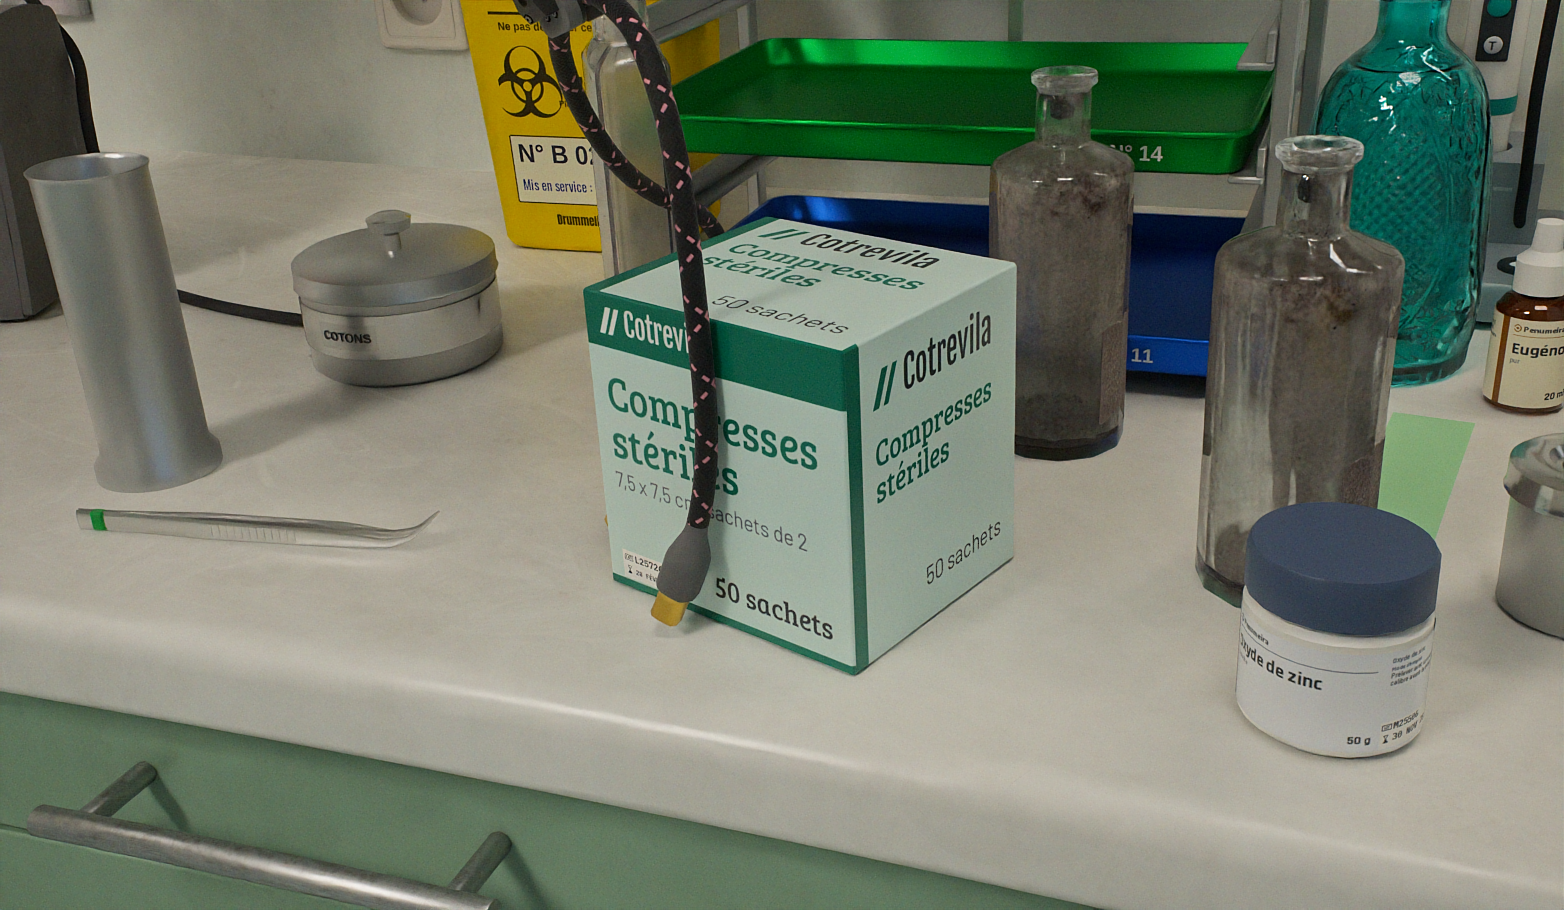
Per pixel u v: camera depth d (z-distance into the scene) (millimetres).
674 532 548
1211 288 792
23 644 592
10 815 686
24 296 872
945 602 550
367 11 1121
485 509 641
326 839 624
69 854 683
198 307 890
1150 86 798
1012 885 476
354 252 783
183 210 1075
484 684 528
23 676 599
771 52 891
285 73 1166
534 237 953
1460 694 494
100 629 580
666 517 548
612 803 522
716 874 558
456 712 530
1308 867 437
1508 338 666
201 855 588
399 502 652
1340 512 479
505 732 525
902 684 511
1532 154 768
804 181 1053
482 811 587
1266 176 655
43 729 657
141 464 672
